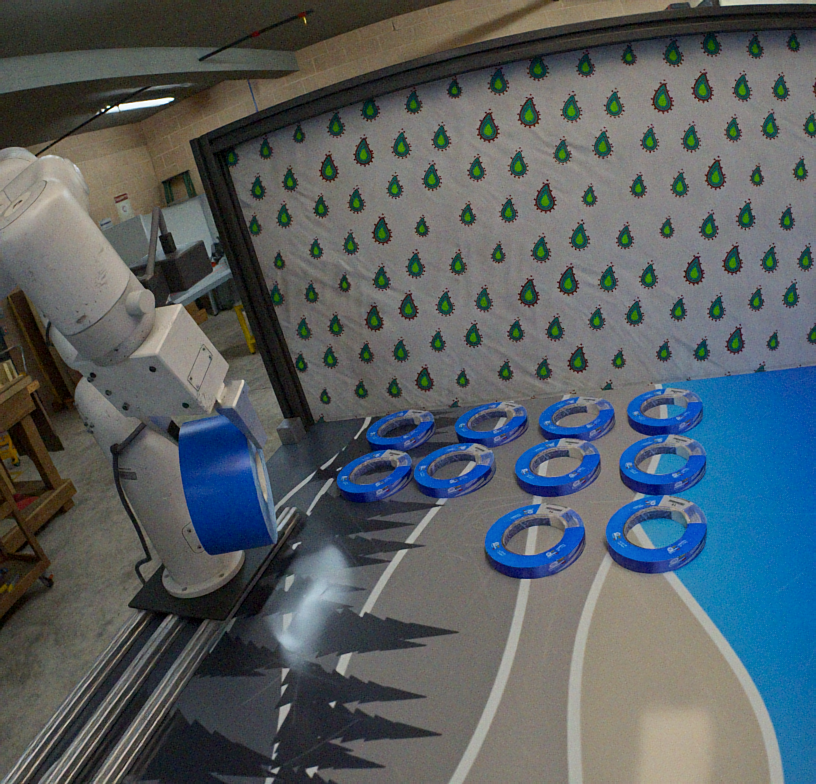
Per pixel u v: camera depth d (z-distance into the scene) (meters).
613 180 0.861
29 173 0.405
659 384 0.986
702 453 0.747
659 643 0.526
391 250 1.022
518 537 0.744
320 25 5.283
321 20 5.079
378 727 0.533
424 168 0.940
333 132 0.951
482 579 0.693
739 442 0.770
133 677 0.639
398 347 1.104
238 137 0.958
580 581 0.641
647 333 0.955
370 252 1.035
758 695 0.426
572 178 0.879
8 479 3.443
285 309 1.135
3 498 2.442
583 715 0.481
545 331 1.009
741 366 0.926
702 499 0.694
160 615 0.776
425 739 0.506
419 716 0.534
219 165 1.006
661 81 0.764
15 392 3.074
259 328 1.131
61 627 2.301
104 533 3.018
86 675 0.652
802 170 0.748
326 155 0.974
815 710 0.383
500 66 0.827
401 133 0.922
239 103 6.701
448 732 0.507
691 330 0.928
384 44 5.952
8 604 2.326
